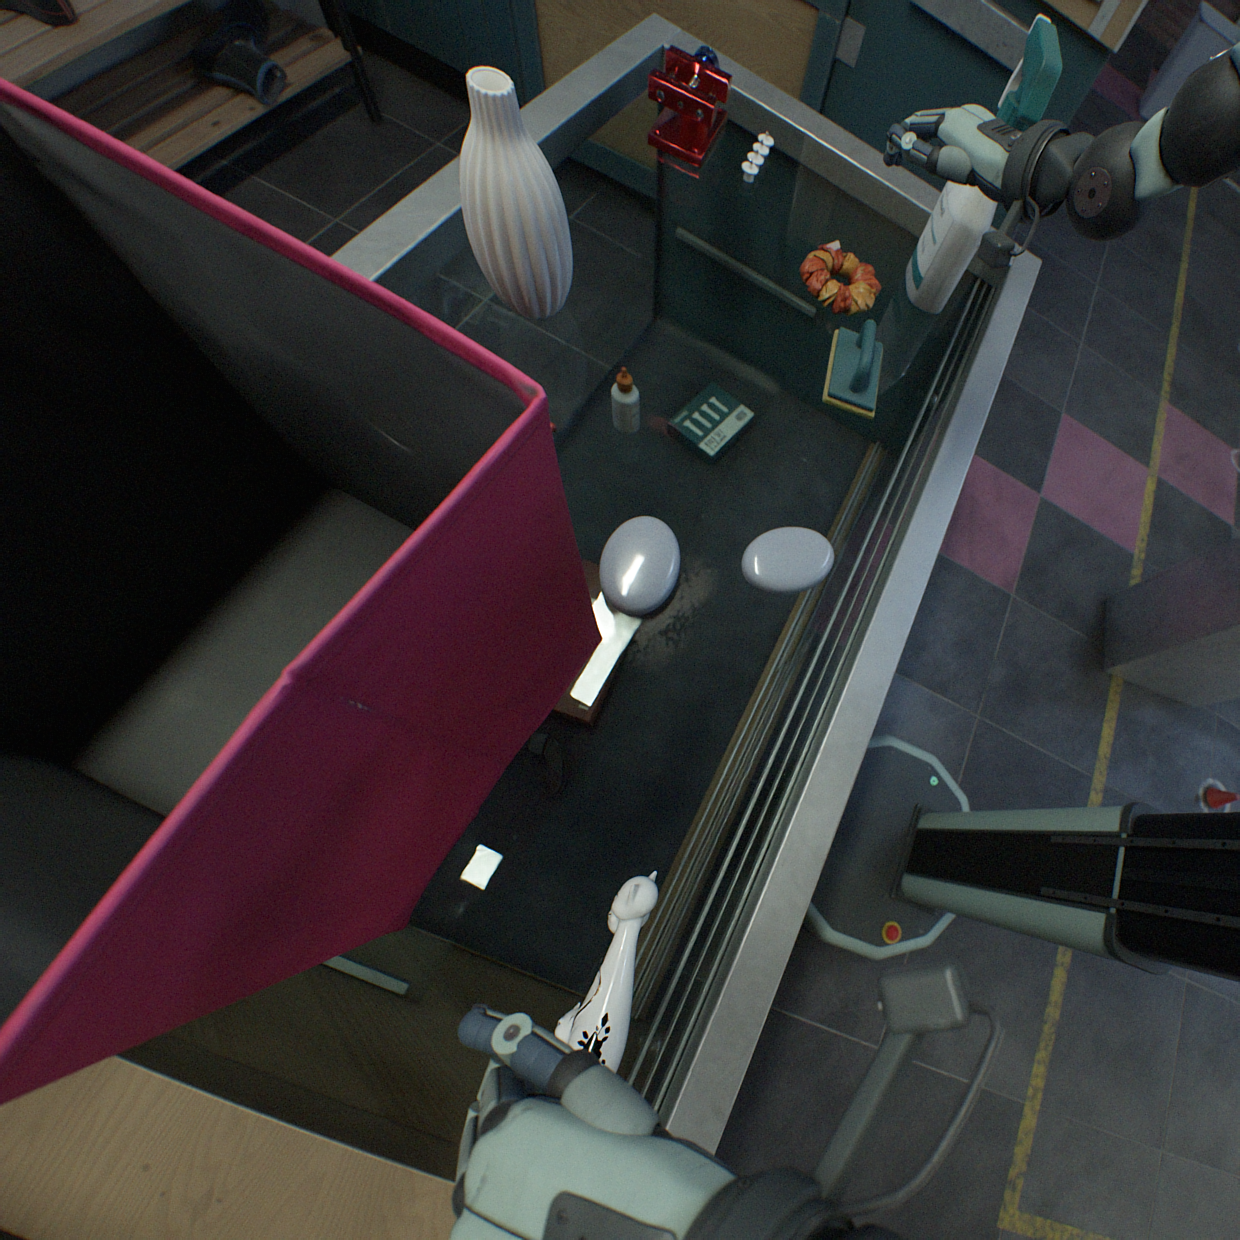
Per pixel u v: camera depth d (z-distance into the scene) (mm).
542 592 285
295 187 1487
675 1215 133
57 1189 277
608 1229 132
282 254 189
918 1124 1296
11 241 207
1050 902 749
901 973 156
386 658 188
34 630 280
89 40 973
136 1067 302
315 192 1500
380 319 200
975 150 419
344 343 223
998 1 1109
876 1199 130
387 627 178
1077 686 1809
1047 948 1520
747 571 491
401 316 192
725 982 411
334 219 1496
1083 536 2014
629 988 341
